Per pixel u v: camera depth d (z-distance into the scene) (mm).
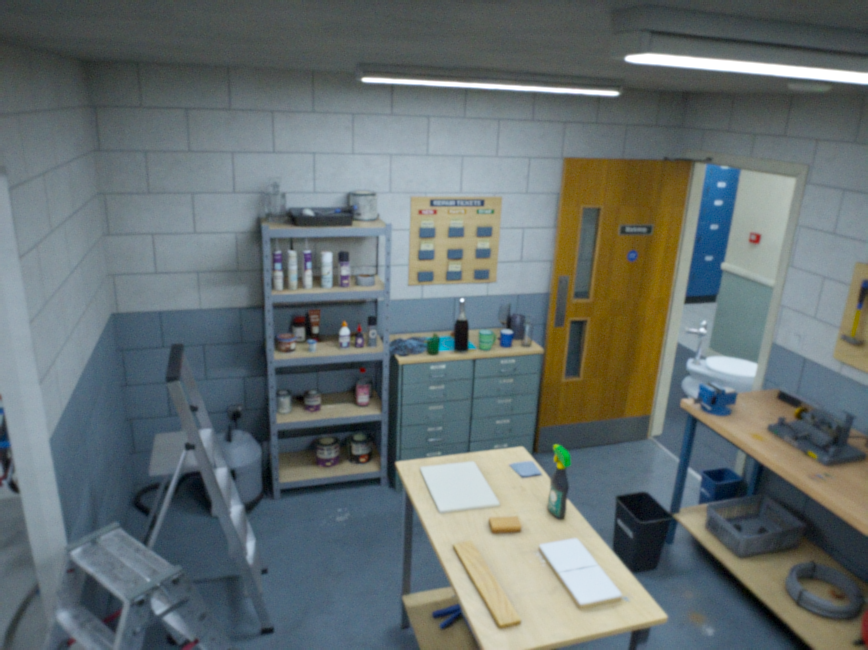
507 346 4105
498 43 1492
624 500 3620
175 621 2662
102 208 3527
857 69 977
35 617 3010
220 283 3842
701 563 3602
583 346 4508
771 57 925
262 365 4078
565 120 4149
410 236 4085
